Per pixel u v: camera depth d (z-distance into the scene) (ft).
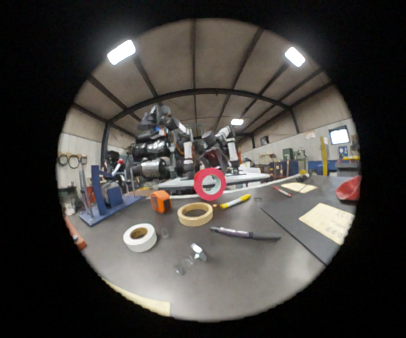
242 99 9.170
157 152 4.991
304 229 0.213
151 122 0.926
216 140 1.415
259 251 0.238
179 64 3.331
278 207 0.549
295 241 0.189
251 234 0.336
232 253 0.268
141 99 5.656
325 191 0.389
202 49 2.205
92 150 3.697
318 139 5.141
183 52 2.226
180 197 1.180
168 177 7.531
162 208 0.666
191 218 0.538
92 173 0.324
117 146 8.102
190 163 2.208
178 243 0.348
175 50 1.845
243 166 7.701
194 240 0.380
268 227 0.381
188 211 0.754
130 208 0.698
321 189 0.476
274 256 0.177
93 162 3.978
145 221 0.519
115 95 3.144
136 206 0.780
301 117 7.362
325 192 0.375
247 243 0.311
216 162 1.281
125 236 0.243
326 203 0.243
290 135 10.967
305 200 0.464
